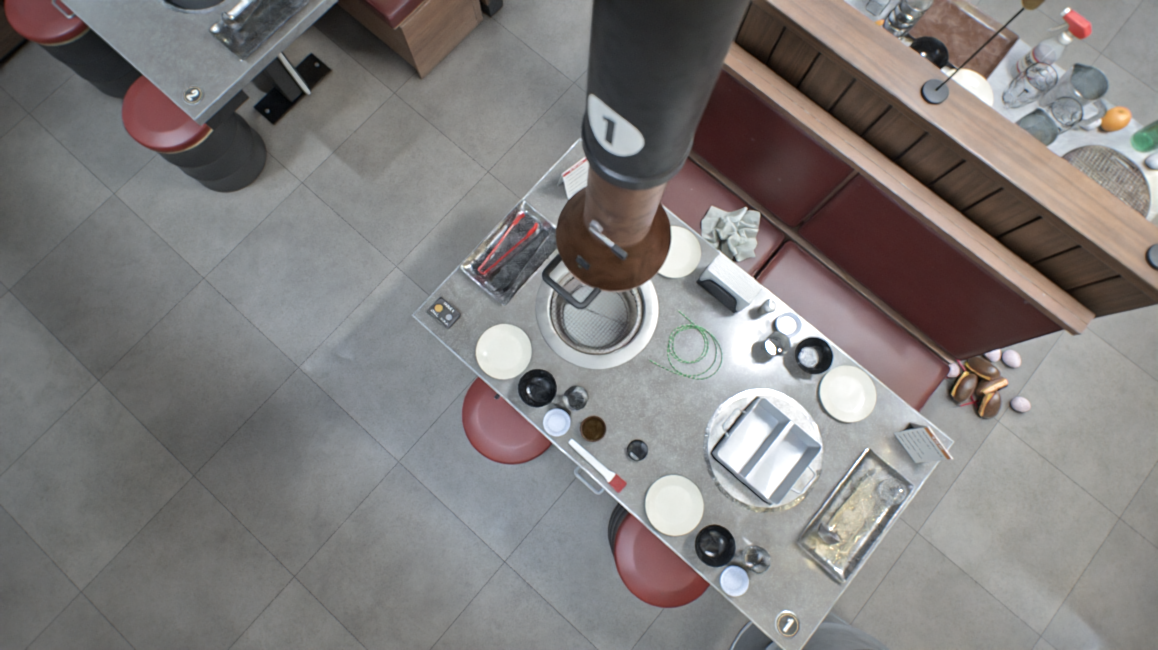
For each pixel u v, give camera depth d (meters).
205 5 2.078
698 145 2.220
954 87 1.576
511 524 2.460
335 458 2.505
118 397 2.547
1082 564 2.445
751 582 1.727
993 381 2.519
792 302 2.183
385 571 2.423
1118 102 2.838
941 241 1.785
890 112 1.641
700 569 1.733
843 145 1.759
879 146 1.767
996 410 2.476
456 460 2.507
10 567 2.416
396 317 2.620
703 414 1.817
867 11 1.901
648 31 0.499
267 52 2.037
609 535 2.381
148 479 2.484
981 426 2.547
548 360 1.845
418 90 2.827
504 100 2.820
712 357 1.850
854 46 1.597
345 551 2.436
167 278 2.647
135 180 2.733
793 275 2.202
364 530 2.452
